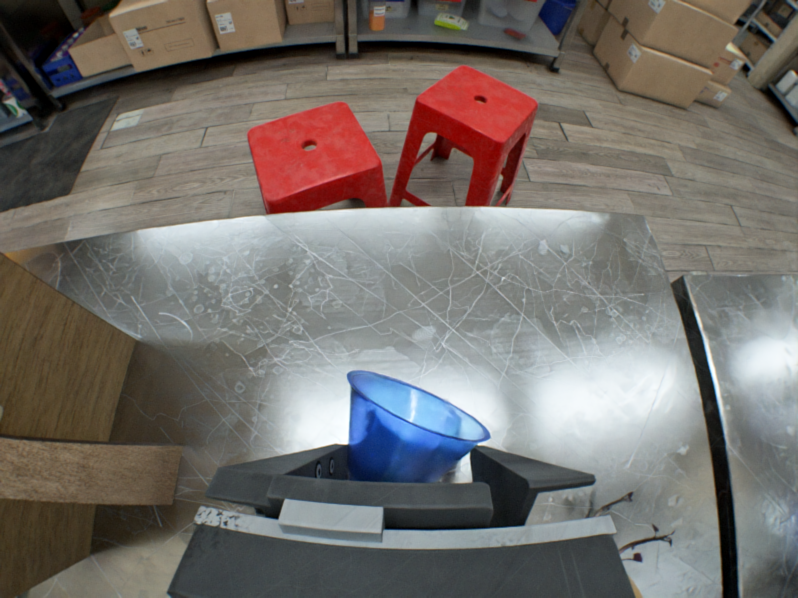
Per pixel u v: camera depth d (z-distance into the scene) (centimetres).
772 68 196.1
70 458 10.7
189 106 138.2
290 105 139.3
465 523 7.4
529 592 5.5
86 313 14.3
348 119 76.0
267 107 138.4
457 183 127.5
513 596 5.4
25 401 10.3
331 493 7.4
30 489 8.6
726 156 160.2
